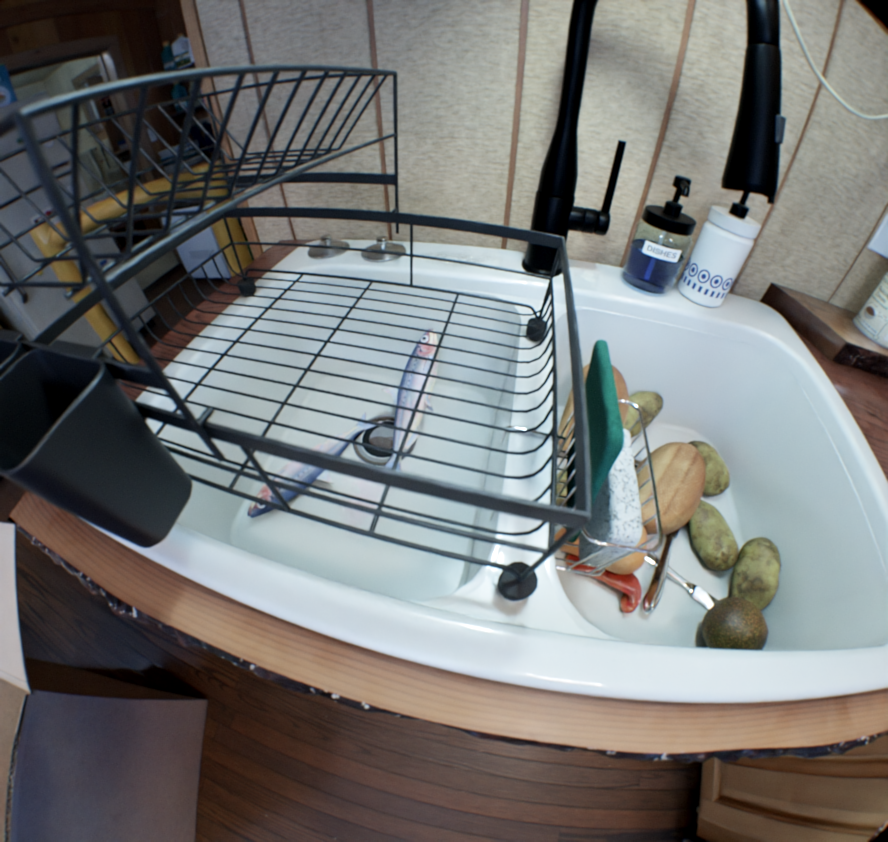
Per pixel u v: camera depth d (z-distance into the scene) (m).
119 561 0.213
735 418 0.457
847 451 0.257
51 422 0.132
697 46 0.241
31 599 0.936
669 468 0.395
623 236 0.463
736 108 0.277
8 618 0.353
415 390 0.272
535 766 0.719
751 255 0.410
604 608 0.365
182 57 1.743
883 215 0.269
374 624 0.184
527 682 0.163
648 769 0.672
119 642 0.894
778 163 0.159
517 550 0.235
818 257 0.363
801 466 0.321
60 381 0.131
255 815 0.621
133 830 0.395
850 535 0.233
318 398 0.598
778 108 0.137
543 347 0.380
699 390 0.473
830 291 0.389
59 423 0.090
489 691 0.168
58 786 0.296
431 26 0.305
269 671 0.175
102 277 0.078
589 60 0.298
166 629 0.192
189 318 0.433
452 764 0.735
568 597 0.377
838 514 0.254
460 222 0.307
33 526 0.225
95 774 0.383
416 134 0.423
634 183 0.399
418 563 0.411
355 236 0.575
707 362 0.436
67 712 0.386
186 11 0.287
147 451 0.135
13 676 0.331
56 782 0.297
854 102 0.192
